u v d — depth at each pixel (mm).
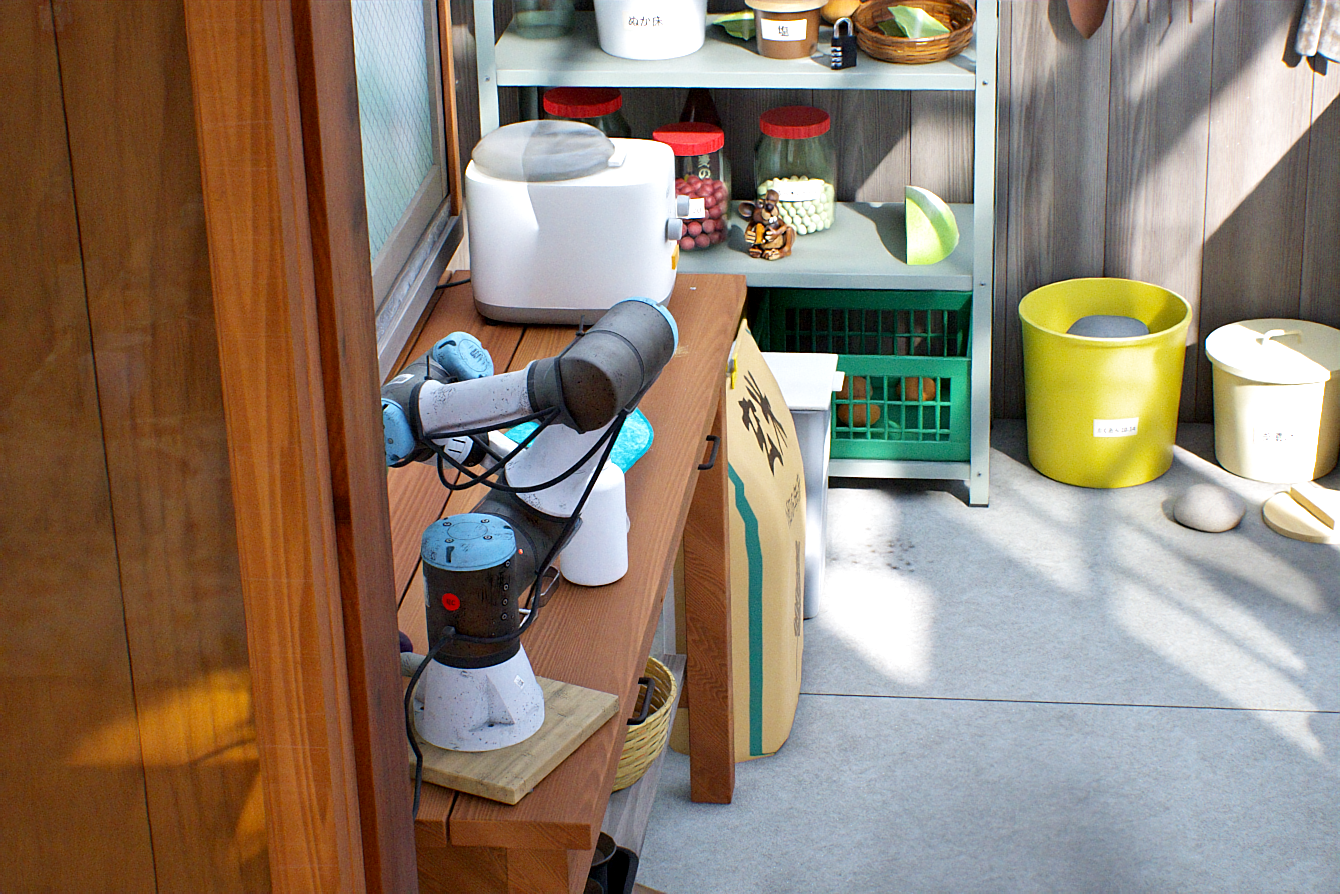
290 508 1942
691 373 3691
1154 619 4753
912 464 5146
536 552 2824
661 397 3623
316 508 1966
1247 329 5294
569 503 2833
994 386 5494
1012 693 4539
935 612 4796
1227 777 4289
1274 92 5197
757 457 4252
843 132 5325
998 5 5171
